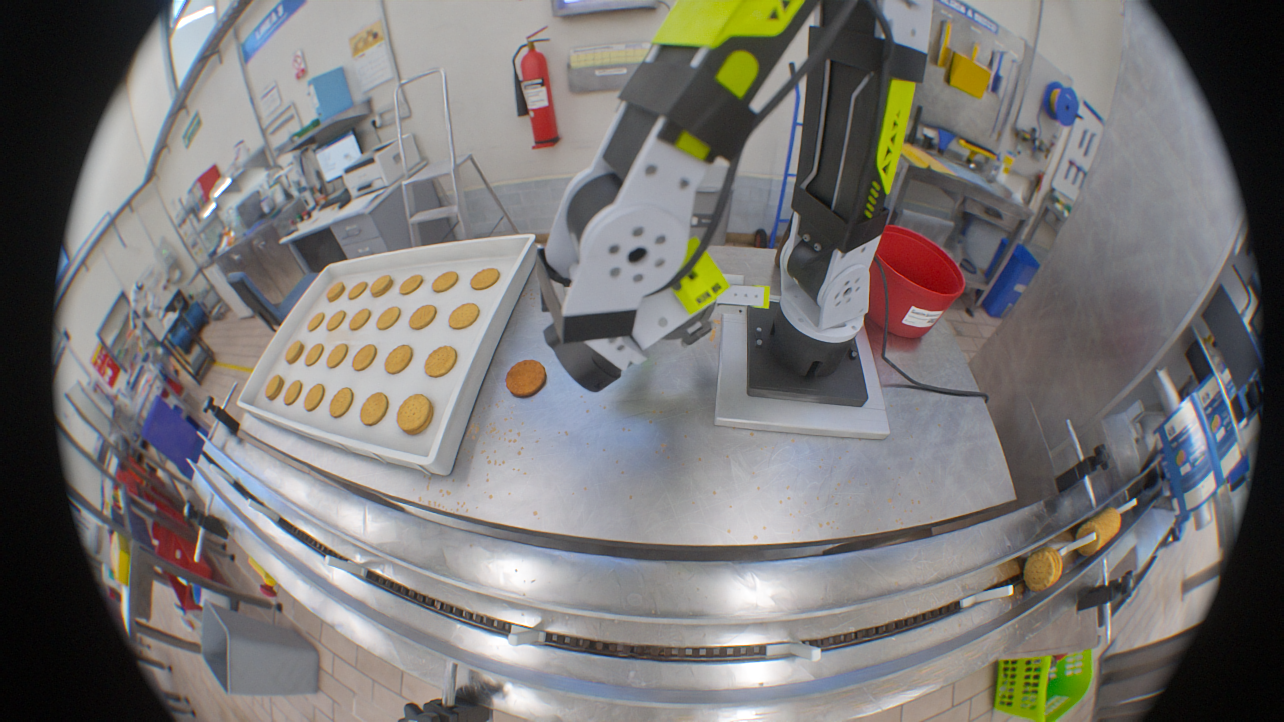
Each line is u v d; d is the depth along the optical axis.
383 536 0.282
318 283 0.555
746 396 0.373
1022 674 0.375
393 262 0.580
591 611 0.223
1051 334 0.471
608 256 0.165
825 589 0.256
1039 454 0.482
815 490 0.319
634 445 0.360
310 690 0.446
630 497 0.325
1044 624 0.150
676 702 0.175
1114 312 0.270
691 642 0.236
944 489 0.299
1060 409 0.432
